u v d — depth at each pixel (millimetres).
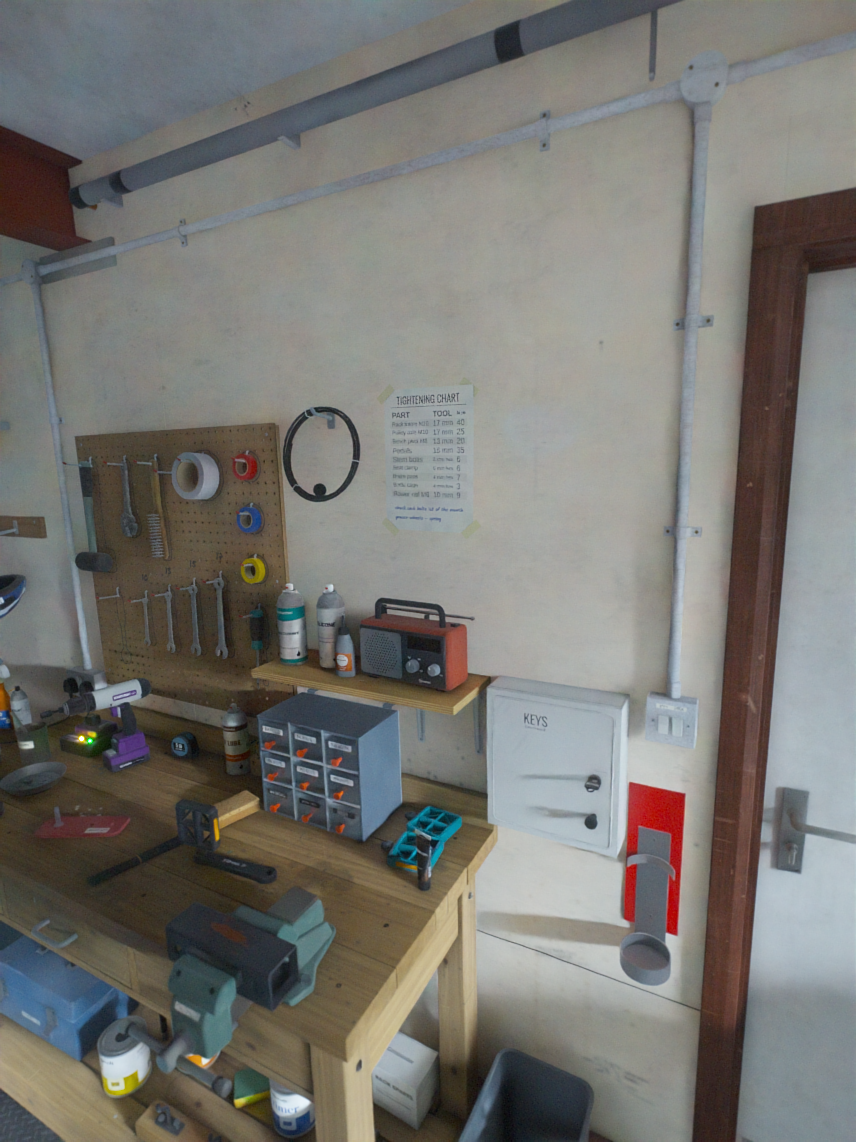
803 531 1083
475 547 1272
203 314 1506
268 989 816
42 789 1531
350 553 1425
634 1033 1298
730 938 1148
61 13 1089
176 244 1507
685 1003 1232
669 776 1166
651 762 1177
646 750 1178
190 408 1583
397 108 1185
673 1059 1266
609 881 1263
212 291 1480
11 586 1939
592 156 1040
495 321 1168
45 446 1900
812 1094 1250
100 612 1875
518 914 1382
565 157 1060
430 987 1546
